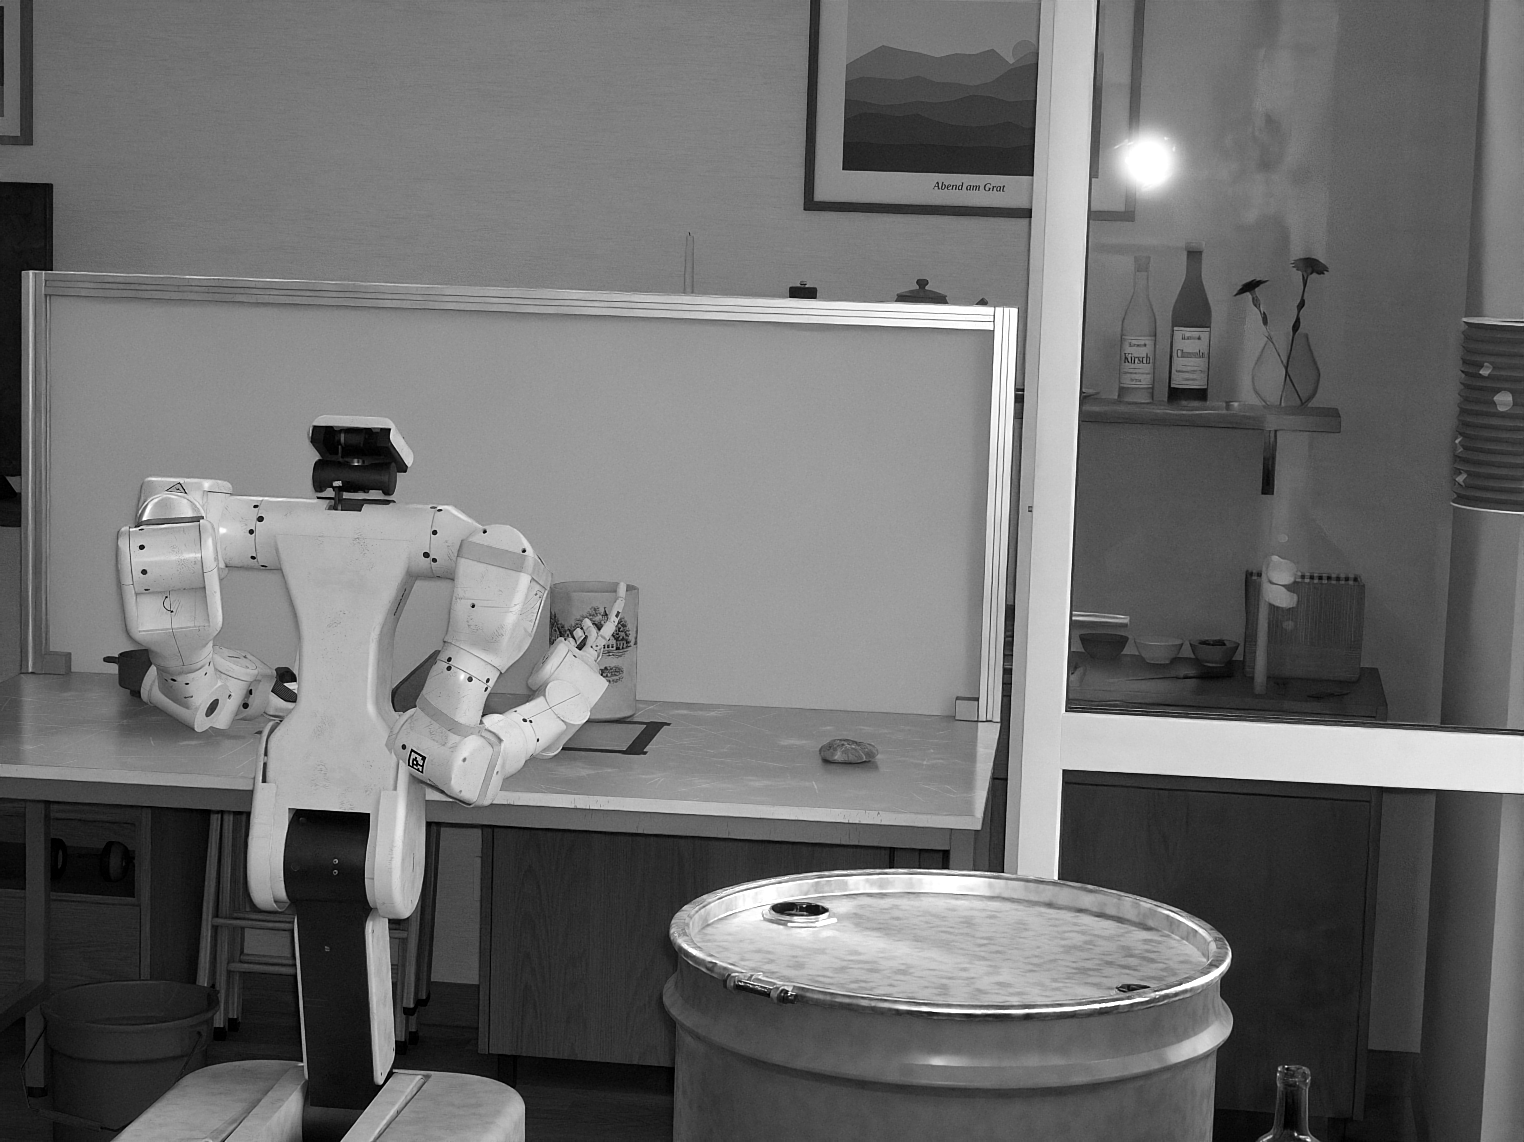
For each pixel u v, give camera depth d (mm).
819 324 5356
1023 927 3657
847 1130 3262
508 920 5691
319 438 4353
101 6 6060
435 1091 4493
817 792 4724
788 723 5295
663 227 5944
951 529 5376
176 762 4796
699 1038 3378
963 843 4603
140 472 5523
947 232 5862
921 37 5810
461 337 5428
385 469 4342
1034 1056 3236
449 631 4278
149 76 6062
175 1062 5268
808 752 5041
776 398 5381
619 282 5970
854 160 5858
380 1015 4436
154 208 6094
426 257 6022
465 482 5460
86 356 5507
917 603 5398
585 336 5404
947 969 3455
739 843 5606
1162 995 3292
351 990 4393
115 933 5817
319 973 4390
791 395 5377
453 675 4259
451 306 5383
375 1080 4451
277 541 4330
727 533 5420
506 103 5961
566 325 5405
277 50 6017
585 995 5686
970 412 5347
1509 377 3290
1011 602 5930
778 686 5444
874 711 5431
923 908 3735
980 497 5363
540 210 5976
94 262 6126
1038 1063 3236
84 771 4729
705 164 5916
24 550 5523
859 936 3590
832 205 5869
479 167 5984
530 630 4361
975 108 5811
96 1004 5460
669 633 5454
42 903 5597
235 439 5496
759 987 3274
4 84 6093
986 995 3351
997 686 5361
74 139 6101
